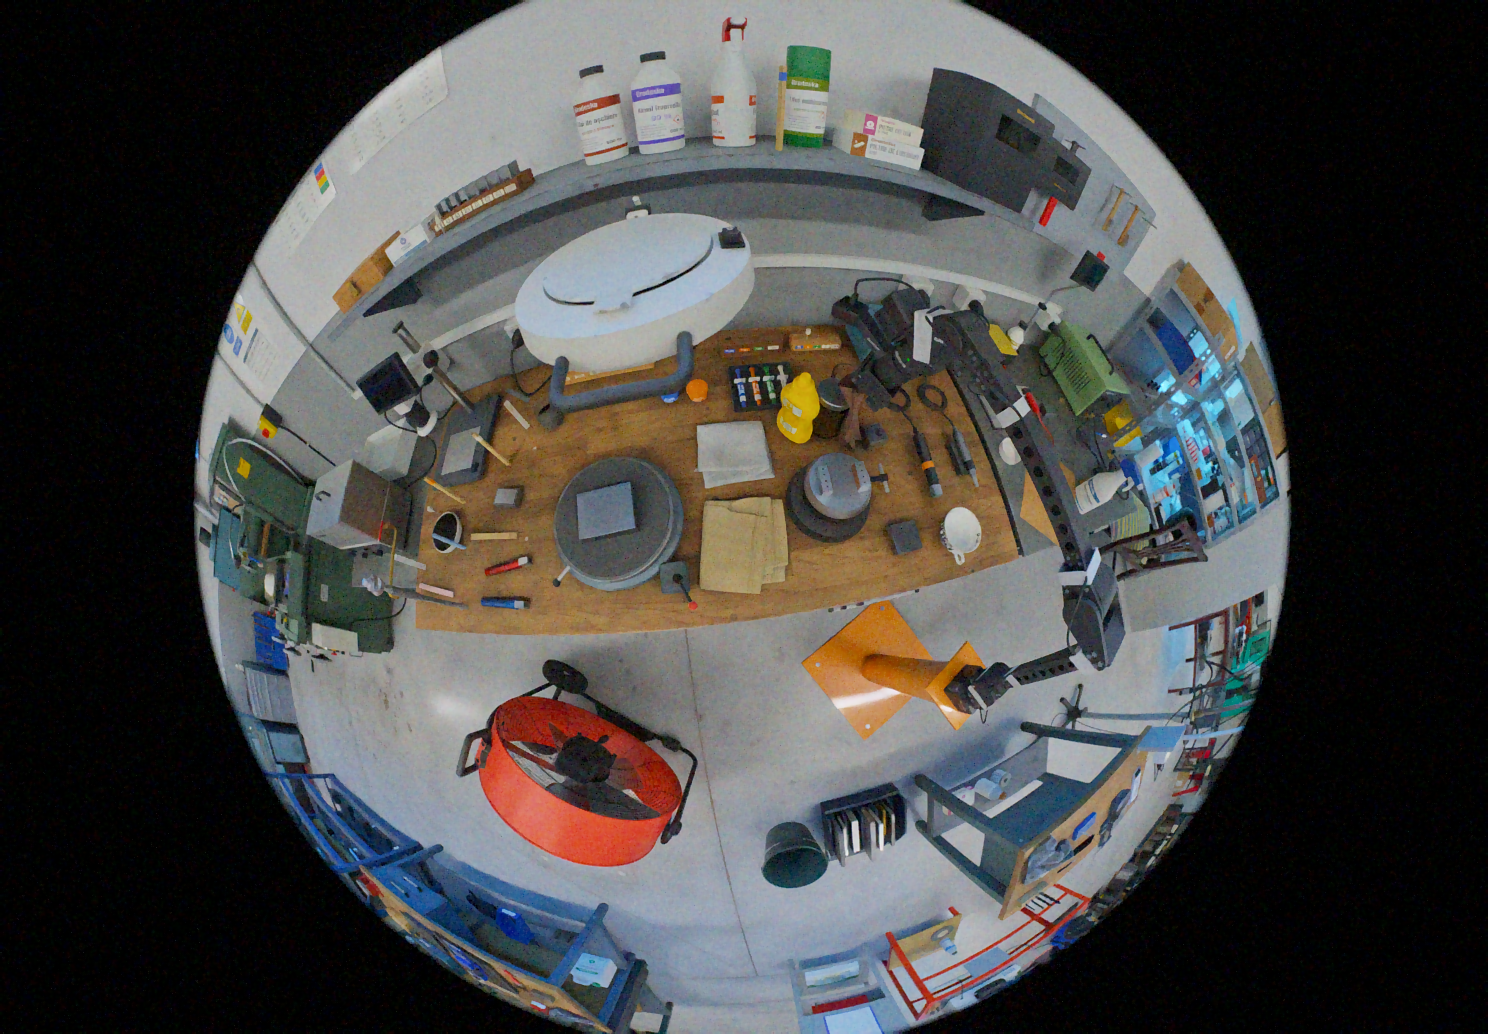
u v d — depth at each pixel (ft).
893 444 2.358
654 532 1.952
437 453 2.375
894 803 3.350
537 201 0.925
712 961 1.994
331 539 1.555
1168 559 3.171
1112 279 1.554
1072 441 2.447
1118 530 3.559
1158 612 3.183
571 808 1.715
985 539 2.098
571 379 2.518
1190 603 2.173
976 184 0.949
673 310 0.572
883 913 2.462
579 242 0.668
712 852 3.255
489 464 2.316
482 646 4.290
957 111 0.590
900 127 0.820
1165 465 3.348
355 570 2.084
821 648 4.393
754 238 1.969
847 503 1.854
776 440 2.358
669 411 2.448
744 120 0.855
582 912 2.401
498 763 1.850
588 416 2.447
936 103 0.651
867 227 1.873
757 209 1.738
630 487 1.962
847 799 3.488
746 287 0.673
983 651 4.291
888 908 2.510
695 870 3.097
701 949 2.185
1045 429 2.476
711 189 1.557
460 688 3.981
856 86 0.784
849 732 3.981
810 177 1.500
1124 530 3.496
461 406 2.558
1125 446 3.484
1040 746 3.028
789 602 1.978
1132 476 1.481
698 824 3.456
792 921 2.567
